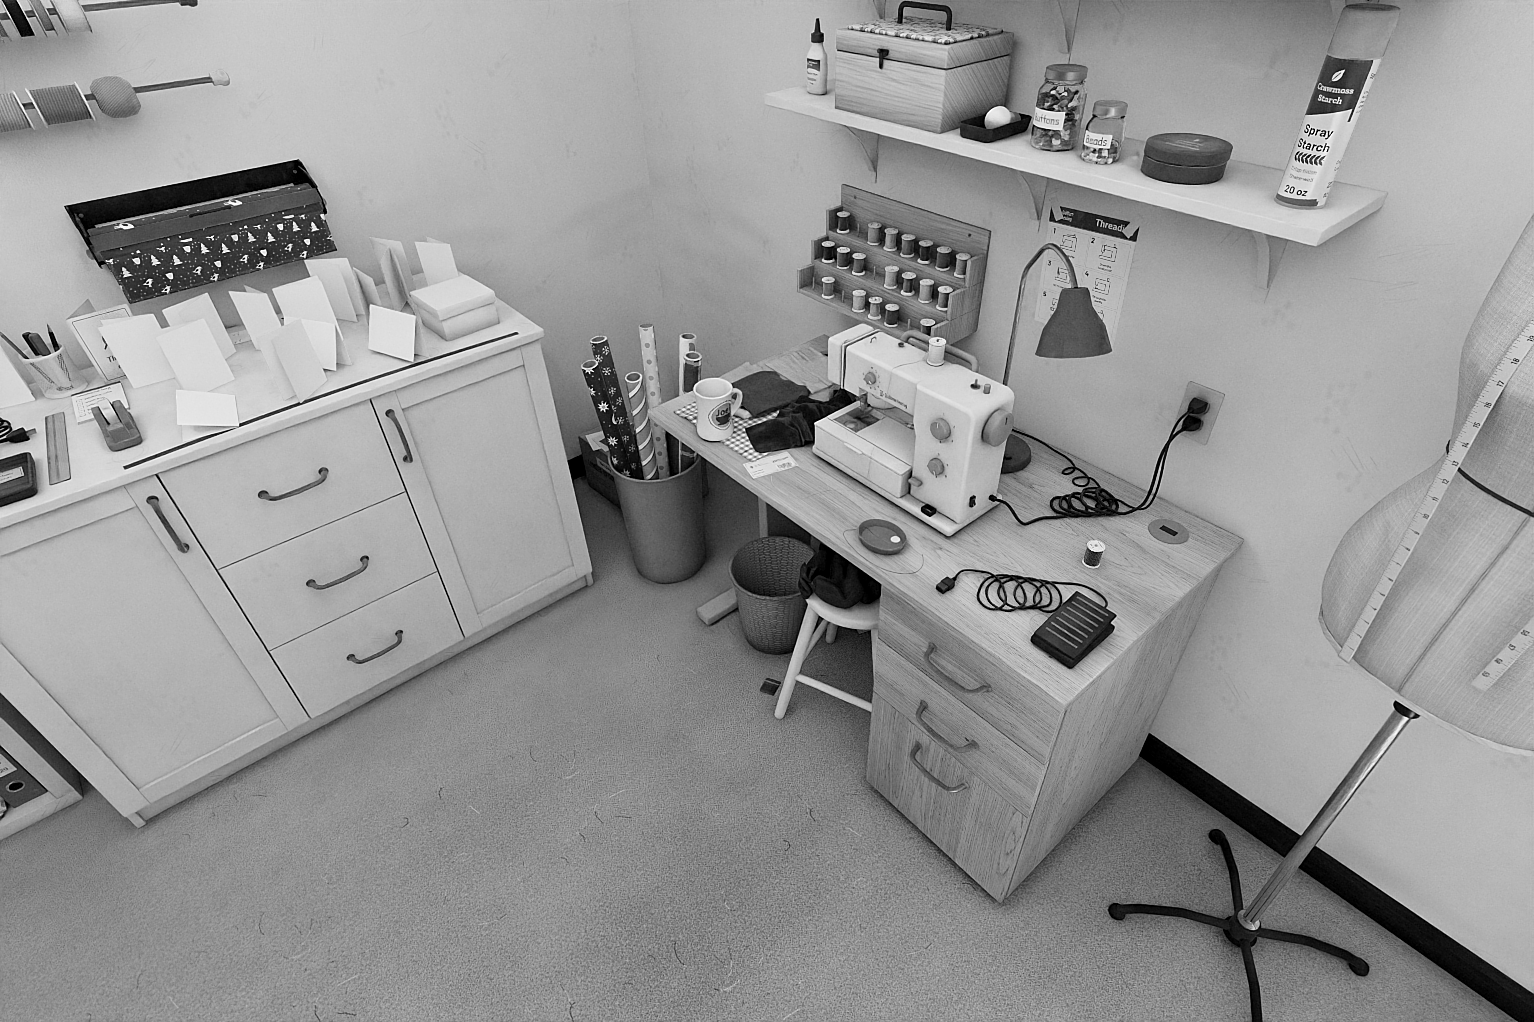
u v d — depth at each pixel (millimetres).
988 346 1892
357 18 1964
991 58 1489
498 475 2167
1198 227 1420
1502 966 1579
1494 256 1135
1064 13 1438
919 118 1508
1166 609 1443
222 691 1945
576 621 2487
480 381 2004
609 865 1882
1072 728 1435
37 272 1802
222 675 1927
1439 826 1555
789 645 2338
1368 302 1274
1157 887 1813
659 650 2388
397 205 2218
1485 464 937
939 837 1841
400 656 2227
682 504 2413
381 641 2164
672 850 1907
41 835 1975
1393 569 1030
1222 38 1271
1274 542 1563
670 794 2021
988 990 1658
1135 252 1526
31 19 1618
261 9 1840
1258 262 1336
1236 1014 1613
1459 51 1073
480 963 1721
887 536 1607
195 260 1871
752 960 1713
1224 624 1727
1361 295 1277
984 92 1516
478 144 2281
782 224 2266
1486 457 932
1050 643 1354
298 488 1787
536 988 1681
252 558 1834
